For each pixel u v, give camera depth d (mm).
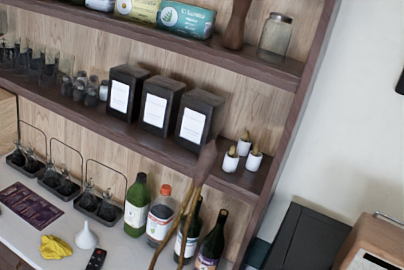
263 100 964
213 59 727
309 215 956
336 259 750
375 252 611
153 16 867
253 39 910
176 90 916
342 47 827
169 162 886
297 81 662
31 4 910
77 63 1231
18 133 1480
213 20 847
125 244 1216
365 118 865
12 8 1293
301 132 966
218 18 932
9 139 1509
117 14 908
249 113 998
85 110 1035
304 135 965
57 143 1457
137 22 892
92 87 1031
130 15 893
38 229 1173
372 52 796
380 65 798
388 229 669
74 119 993
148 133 987
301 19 832
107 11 946
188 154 930
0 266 1285
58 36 1227
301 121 929
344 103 878
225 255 1249
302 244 841
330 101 894
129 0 877
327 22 589
